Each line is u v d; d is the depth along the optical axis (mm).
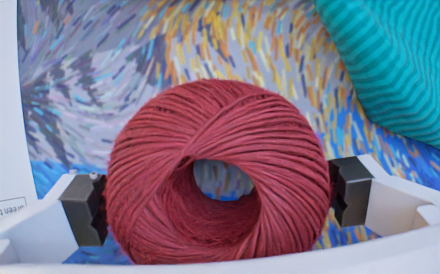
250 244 72
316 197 77
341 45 110
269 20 127
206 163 119
